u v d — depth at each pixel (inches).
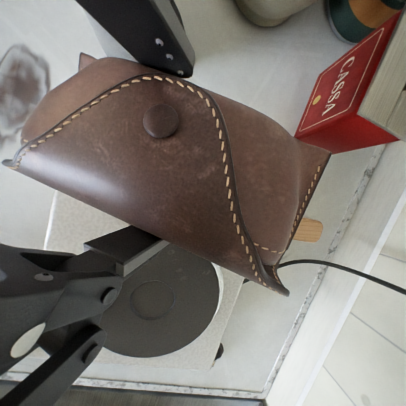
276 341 11.64
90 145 2.10
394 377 6.87
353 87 6.17
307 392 9.72
